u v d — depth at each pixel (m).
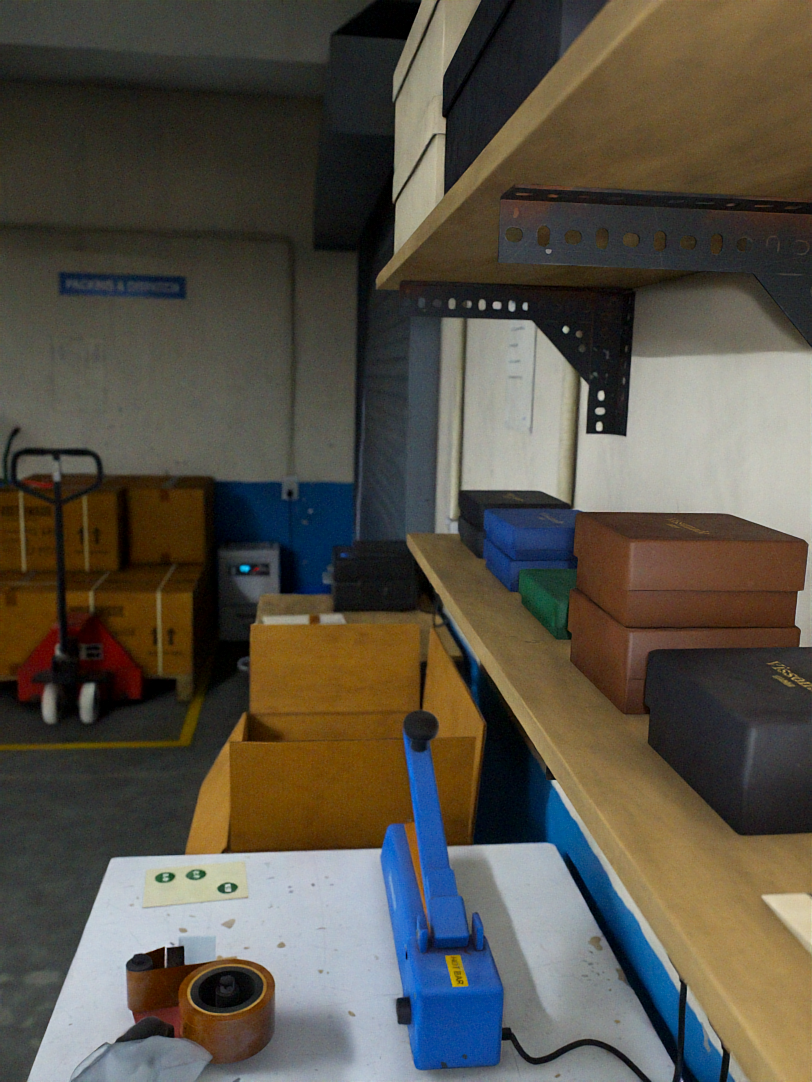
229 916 1.200
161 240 5.184
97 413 5.308
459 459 2.319
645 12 0.285
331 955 1.126
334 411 5.460
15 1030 2.180
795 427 0.775
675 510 1.018
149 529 4.787
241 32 3.152
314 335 5.371
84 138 5.048
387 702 2.071
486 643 0.774
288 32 3.169
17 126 4.999
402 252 0.937
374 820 1.464
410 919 1.106
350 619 2.471
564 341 1.180
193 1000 0.949
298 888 1.270
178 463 5.409
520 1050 0.950
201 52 3.148
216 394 5.365
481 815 2.063
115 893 1.246
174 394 5.338
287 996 1.050
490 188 0.555
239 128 5.129
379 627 2.075
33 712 4.175
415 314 1.153
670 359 1.034
